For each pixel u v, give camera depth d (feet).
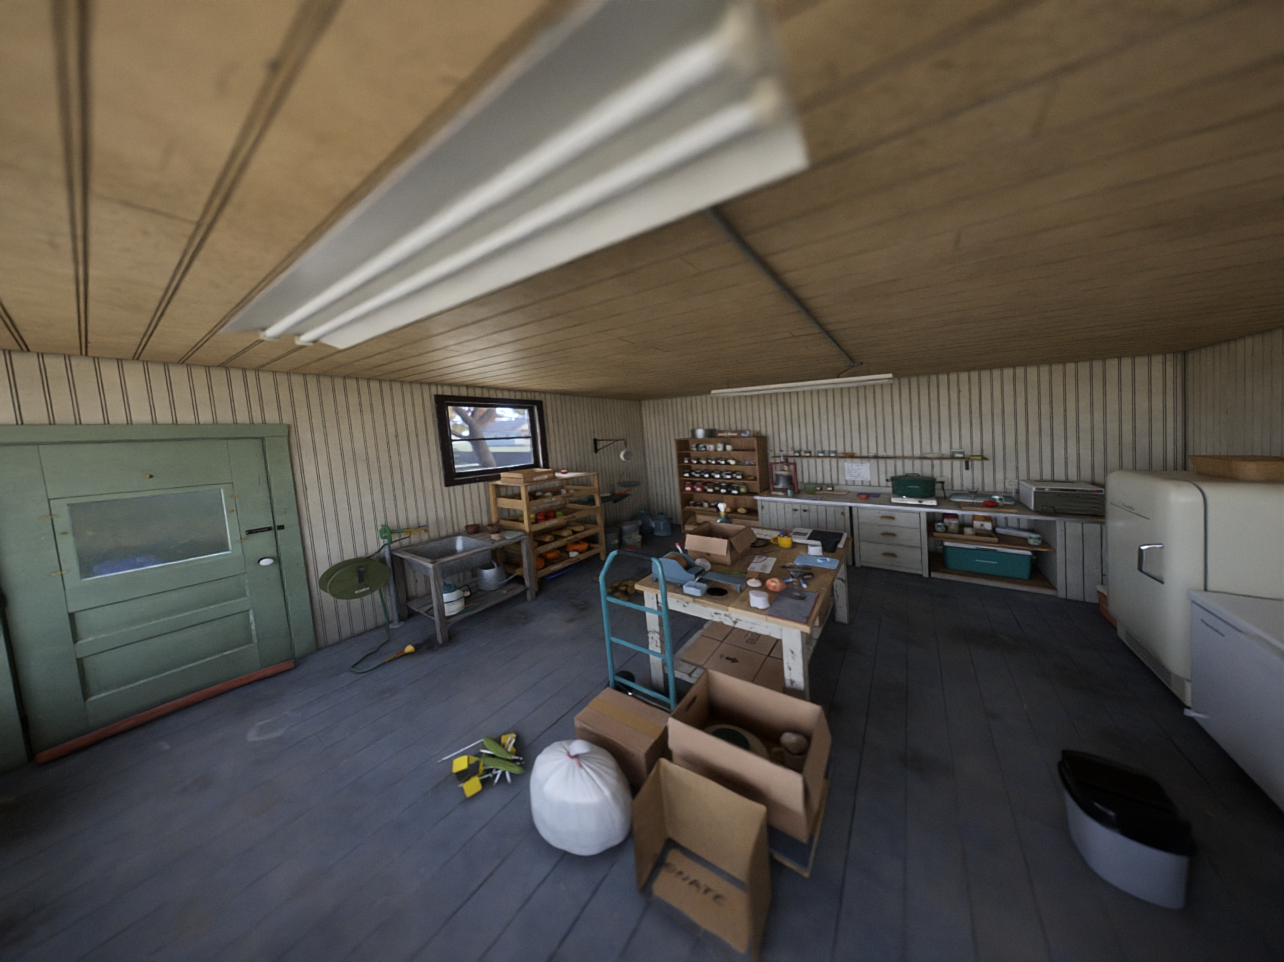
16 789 4.650
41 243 2.482
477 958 3.006
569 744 4.282
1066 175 2.146
